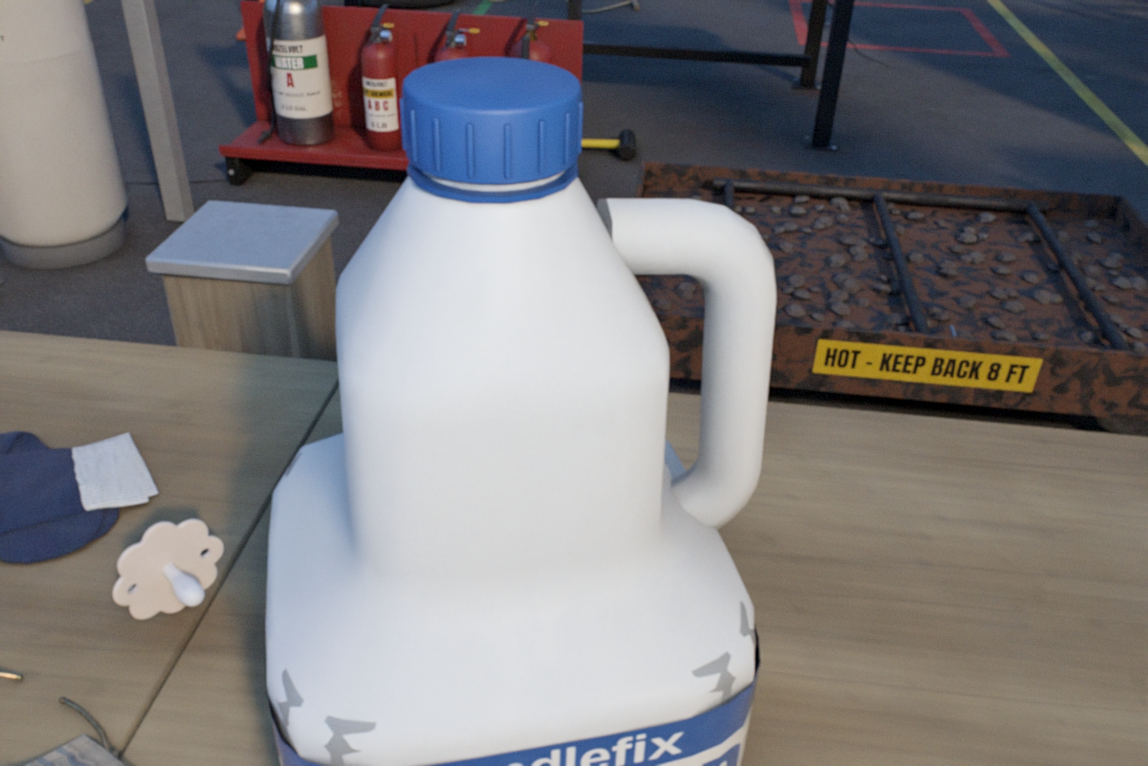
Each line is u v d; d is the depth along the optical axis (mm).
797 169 3485
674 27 5087
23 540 487
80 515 503
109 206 2718
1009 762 404
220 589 471
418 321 243
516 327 245
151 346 649
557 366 248
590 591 282
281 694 276
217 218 720
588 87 4204
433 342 243
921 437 589
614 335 253
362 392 247
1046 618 470
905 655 449
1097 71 4629
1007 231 2485
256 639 446
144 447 560
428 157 240
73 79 2515
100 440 564
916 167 3533
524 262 245
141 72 2749
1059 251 2307
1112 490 552
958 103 4165
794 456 570
